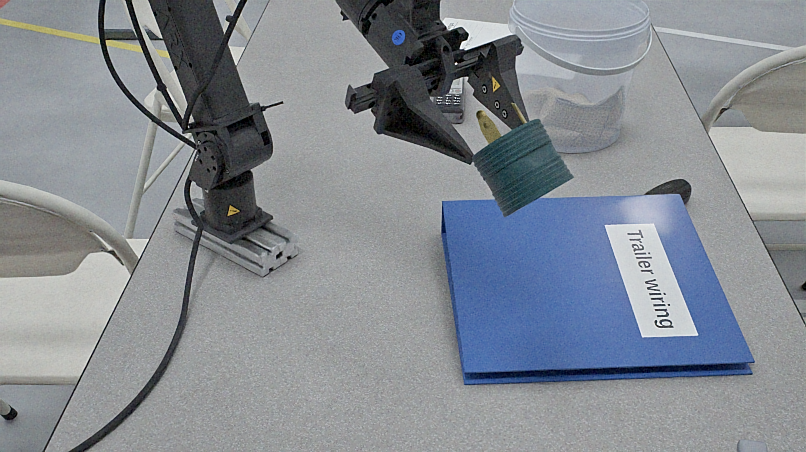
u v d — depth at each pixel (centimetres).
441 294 100.3
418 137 69.7
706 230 111.1
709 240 109.2
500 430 83.2
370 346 93.0
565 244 101.6
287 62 154.8
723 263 105.3
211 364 90.7
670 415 84.8
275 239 104.1
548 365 88.1
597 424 83.8
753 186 177.5
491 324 92.2
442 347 92.9
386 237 109.8
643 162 125.4
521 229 103.5
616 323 92.5
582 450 81.1
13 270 126.7
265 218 106.7
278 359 91.3
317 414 84.9
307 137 131.7
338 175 122.4
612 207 106.6
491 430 83.2
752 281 102.3
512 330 91.6
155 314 97.4
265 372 89.7
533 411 85.2
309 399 86.6
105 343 93.4
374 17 72.6
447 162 125.4
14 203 113.4
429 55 71.4
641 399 86.5
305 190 119.1
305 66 153.3
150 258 106.1
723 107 162.1
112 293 148.6
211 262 105.5
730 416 84.6
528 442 81.9
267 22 170.8
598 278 97.5
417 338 94.0
